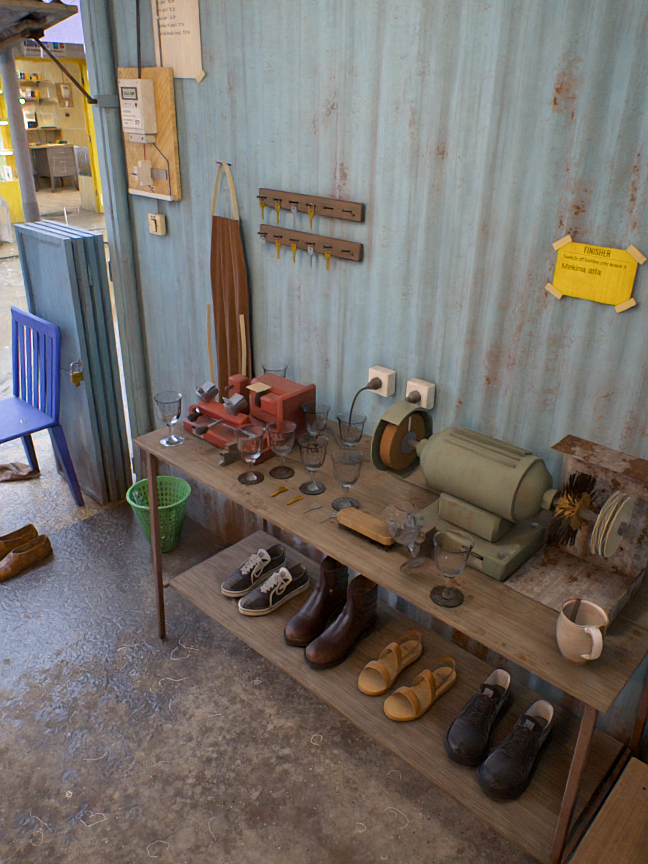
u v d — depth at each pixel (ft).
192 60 7.190
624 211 4.812
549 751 5.888
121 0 7.709
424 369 6.445
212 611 7.368
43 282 9.584
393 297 6.414
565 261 5.169
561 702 6.561
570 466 5.094
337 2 5.841
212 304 8.289
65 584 8.909
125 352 9.715
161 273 8.813
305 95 6.351
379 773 6.543
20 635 8.073
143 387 9.882
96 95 8.083
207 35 6.984
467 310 5.896
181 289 8.667
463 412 6.285
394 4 5.463
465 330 5.973
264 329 7.831
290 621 7.051
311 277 7.067
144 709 7.156
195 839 5.935
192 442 6.901
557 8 4.687
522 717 5.805
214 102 7.194
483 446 5.052
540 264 5.343
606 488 4.953
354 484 6.233
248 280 7.751
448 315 6.057
